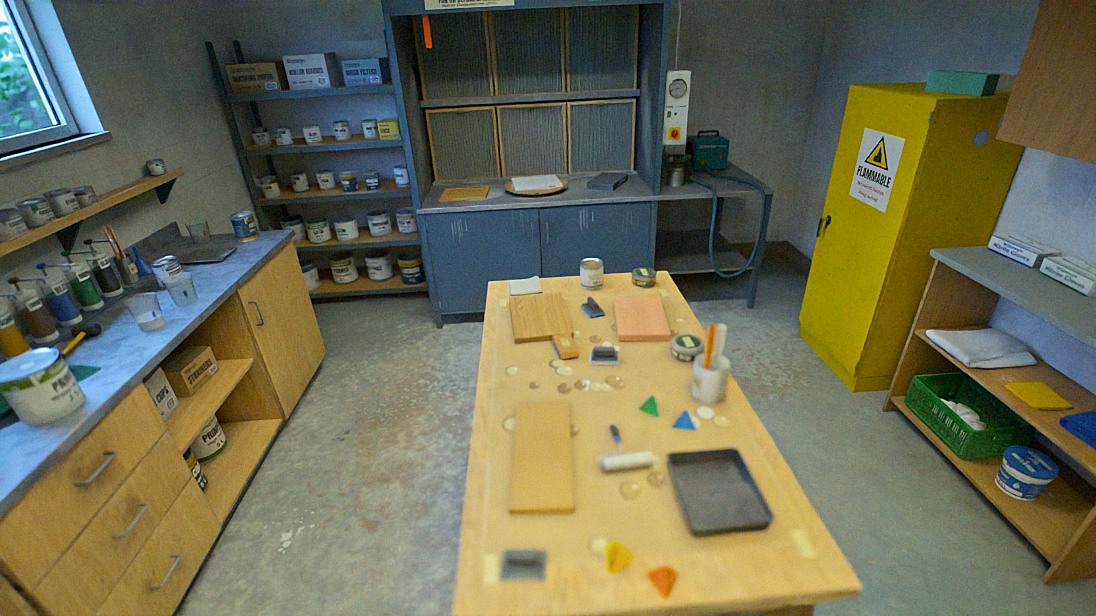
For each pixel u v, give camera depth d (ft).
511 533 3.414
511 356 5.286
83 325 5.848
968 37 7.679
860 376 8.759
